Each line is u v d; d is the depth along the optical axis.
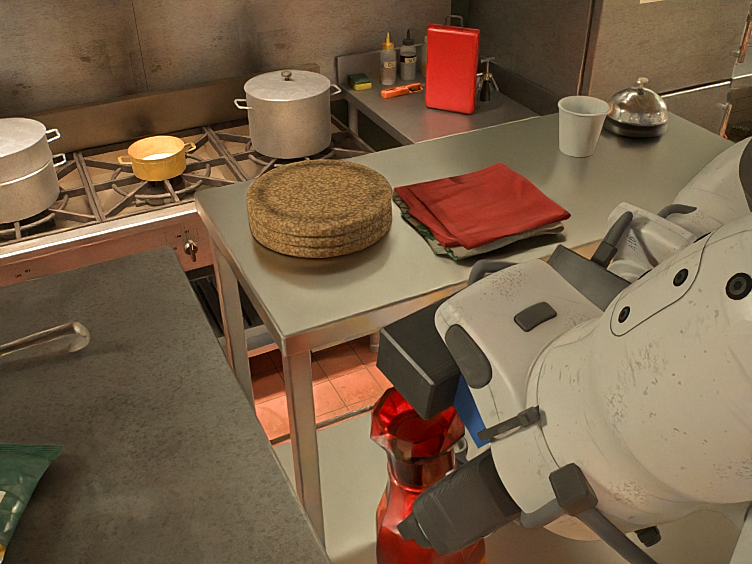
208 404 0.638
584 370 0.273
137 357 0.689
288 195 0.747
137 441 0.602
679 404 0.224
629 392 0.241
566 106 0.908
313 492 0.767
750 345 0.200
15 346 0.669
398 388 0.399
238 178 2.284
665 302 0.231
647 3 2.314
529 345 0.323
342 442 1.112
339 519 0.997
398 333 0.390
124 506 0.549
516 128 0.972
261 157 2.622
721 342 0.208
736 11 2.515
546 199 0.773
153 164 2.211
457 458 1.065
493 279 0.347
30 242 1.971
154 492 0.559
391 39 2.811
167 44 2.442
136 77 2.452
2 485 0.531
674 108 2.626
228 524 0.536
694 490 0.243
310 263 0.710
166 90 2.500
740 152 0.580
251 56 2.596
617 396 0.247
